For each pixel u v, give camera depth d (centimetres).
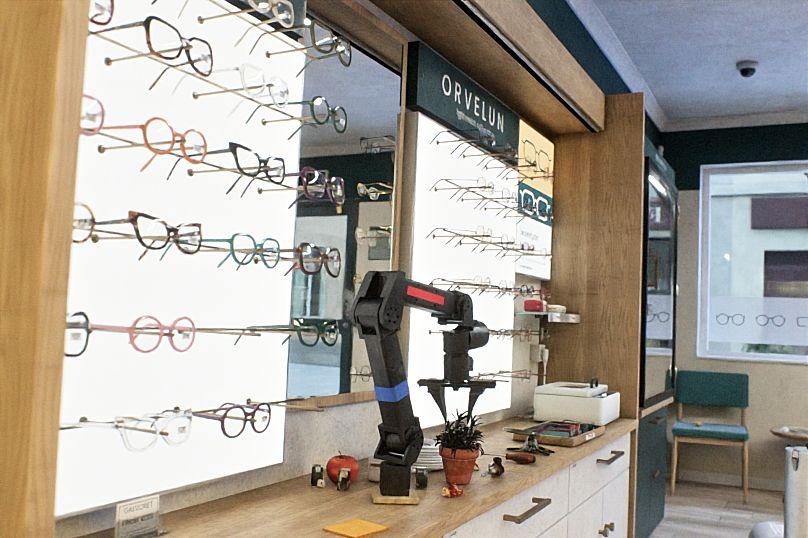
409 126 208.5
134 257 120.1
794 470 249.1
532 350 308.4
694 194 574.3
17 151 68.2
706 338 574.9
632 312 302.9
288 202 156.0
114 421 107.8
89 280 112.4
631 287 303.8
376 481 165.4
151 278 123.3
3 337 67.1
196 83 132.0
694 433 503.7
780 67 453.7
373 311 144.2
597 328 308.8
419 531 128.9
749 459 543.1
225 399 139.4
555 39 252.2
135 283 120.3
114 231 107.7
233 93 130.2
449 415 227.5
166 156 125.9
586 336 310.6
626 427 278.2
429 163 214.1
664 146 587.1
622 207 307.8
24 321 65.9
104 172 114.7
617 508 280.4
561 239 318.5
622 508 288.2
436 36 216.6
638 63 459.4
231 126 140.2
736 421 549.0
